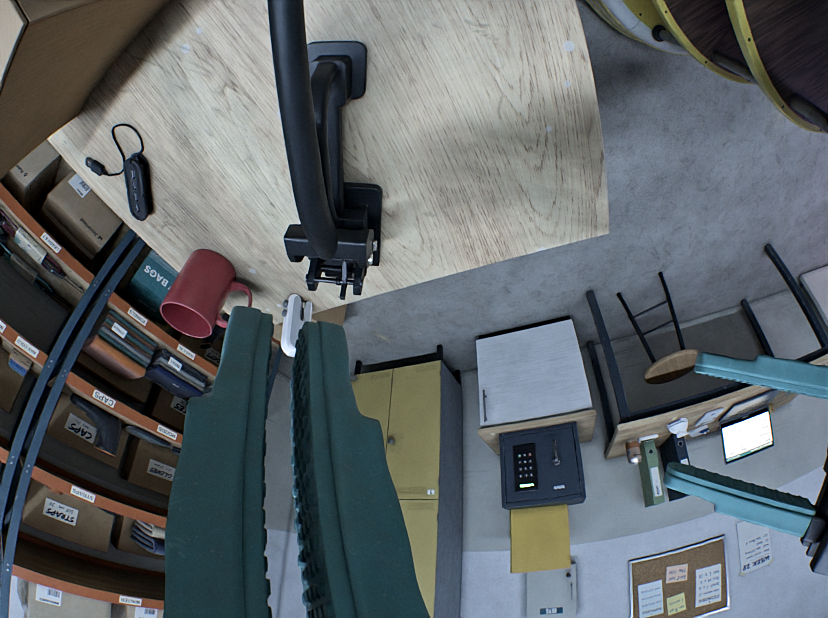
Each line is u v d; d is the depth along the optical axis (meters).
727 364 0.122
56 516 0.695
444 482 1.596
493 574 1.451
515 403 1.566
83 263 1.125
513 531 1.313
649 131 0.897
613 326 1.817
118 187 0.323
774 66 0.199
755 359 0.110
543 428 1.431
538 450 1.381
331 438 0.060
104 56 0.165
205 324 0.428
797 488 0.811
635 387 1.699
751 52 0.204
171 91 0.237
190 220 0.373
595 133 0.262
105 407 0.944
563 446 1.337
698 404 0.997
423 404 1.841
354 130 0.285
